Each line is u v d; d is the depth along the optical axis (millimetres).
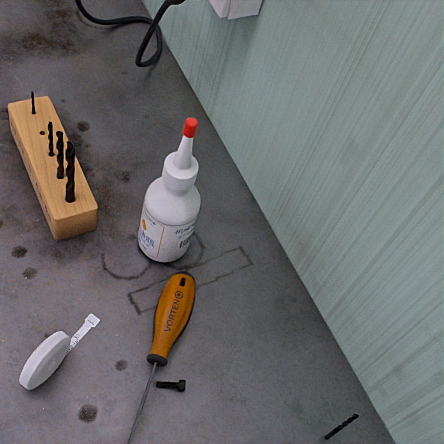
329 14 503
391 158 485
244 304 634
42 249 621
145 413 559
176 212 569
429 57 422
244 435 566
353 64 494
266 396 589
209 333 610
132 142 711
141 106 741
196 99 764
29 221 634
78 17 796
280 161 637
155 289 623
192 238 662
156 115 738
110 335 589
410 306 516
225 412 574
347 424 538
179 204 567
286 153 622
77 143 695
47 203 603
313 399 597
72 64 753
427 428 543
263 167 673
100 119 719
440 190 448
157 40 796
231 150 730
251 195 706
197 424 563
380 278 542
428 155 449
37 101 663
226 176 713
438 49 414
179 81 774
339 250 587
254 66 630
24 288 596
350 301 595
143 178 689
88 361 573
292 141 606
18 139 652
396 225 503
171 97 757
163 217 572
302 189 615
